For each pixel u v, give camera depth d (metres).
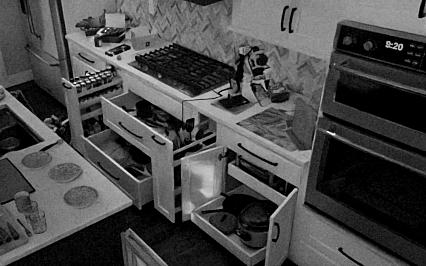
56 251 2.615
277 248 3.102
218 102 3.512
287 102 3.442
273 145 3.016
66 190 2.831
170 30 4.540
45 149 3.197
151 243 3.728
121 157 4.205
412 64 2.130
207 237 3.727
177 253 3.616
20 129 3.726
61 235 2.524
